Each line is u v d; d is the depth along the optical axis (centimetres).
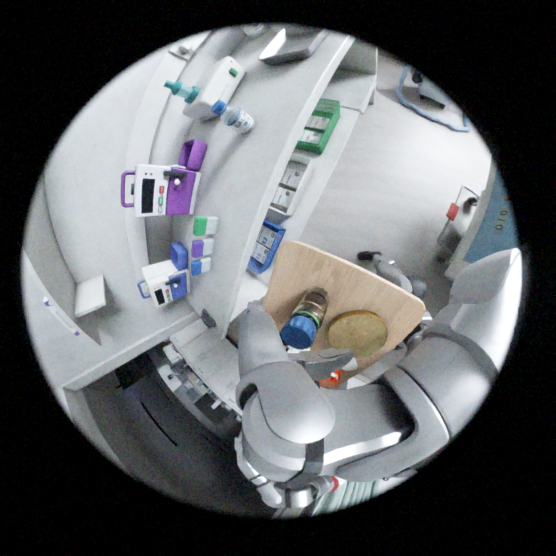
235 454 183.0
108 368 34.9
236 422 344.5
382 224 71.3
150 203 23.5
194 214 38.0
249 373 6.8
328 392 5.1
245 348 9.4
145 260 46.1
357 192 73.7
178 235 49.8
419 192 46.2
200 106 14.5
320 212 94.3
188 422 210.3
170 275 44.6
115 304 40.0
